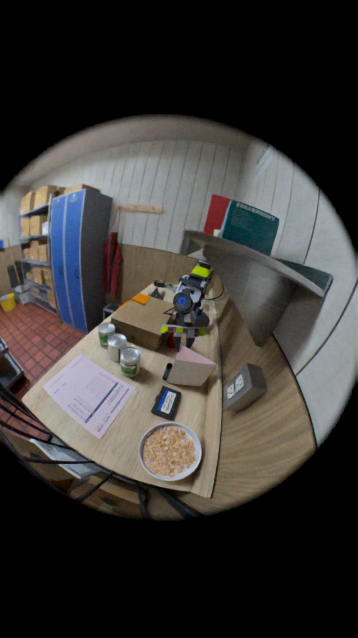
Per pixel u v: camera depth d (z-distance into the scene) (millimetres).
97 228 1189
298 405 108
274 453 94
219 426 278
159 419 355
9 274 1690
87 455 210
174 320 843
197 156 715
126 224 1292
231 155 606
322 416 60
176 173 878
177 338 456
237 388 243
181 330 454
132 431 307
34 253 1408
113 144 700
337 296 86
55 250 1193
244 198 648
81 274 1256
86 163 904
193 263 1324
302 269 163
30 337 1393
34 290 1863
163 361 568
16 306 1824
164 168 868
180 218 1129
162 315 682
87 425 284
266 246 182
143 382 464
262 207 367
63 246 1138
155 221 1206
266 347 253
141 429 317
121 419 331
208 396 435
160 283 1294
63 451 561
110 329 544
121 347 481
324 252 107
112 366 493
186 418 368
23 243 1688
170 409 377
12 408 612
